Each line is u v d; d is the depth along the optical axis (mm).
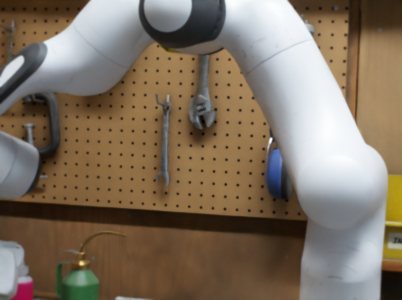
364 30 1381
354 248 969
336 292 937
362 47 1384
